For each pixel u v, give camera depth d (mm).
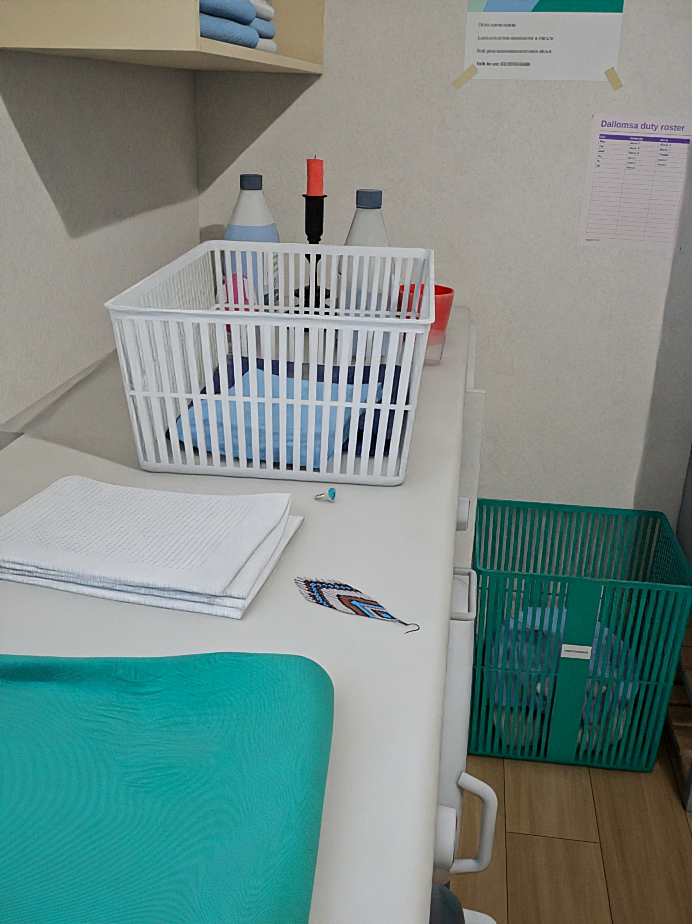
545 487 2134
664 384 2009
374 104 1888
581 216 1907
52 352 1355
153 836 544
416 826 565
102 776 588
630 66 1795
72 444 1158
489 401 2080
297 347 990
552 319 1994
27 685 670
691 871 1704
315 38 1842
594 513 2112
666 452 2064
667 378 2004
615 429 2061
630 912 1613
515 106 1851
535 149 1875
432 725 661
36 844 533
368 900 511
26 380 1281
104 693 661
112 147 1515
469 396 1529
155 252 1761
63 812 558
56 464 1095
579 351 2010
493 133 1875
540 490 2139
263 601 812
